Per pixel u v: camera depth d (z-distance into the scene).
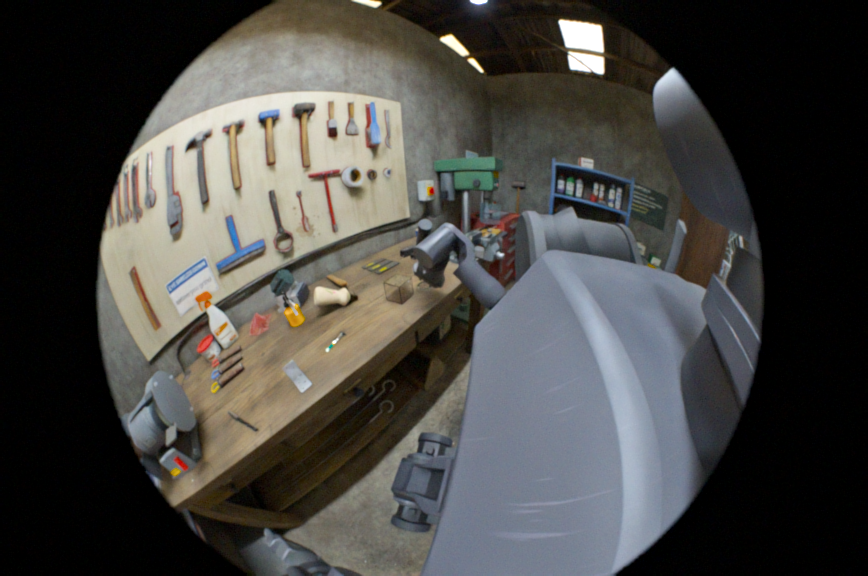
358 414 0.957
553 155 1.573
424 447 0.791
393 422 1.097
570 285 0.065
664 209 0.869
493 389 0.063
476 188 1.240
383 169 0.981
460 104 1.244
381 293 0.769
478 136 1.656
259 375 0.410
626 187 1.154
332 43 0.277
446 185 1.375
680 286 0.050
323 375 0.438
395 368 1.237
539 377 0.051
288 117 0.437
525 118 1.486
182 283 0.311
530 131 1.561
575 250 0.147
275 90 0.302
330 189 0.788
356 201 0.934
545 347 0.057
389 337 0.557
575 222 0.141
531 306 0.077
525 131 1.598
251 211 0.519
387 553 0.326
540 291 0.078
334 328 0.599
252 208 0.517
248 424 0.263
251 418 0.287
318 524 0.407
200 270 0.383
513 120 1.590
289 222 0.686
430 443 0.809
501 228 1.616
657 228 1.046
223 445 0.184
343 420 0.920
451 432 1.022
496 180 1.185
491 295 0.448
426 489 0.354
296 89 0.375
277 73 0.237
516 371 0.060
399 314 0.647
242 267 0.559
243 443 0.220
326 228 0.854
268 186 0.538
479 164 1.109
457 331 1.536
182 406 0.134
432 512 0.223
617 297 0.052
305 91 0.416
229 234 0.467
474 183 1.204
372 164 0.911
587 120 1.025
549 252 0.093
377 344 0.534
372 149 0.864
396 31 0.405
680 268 0.857
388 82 0.690
